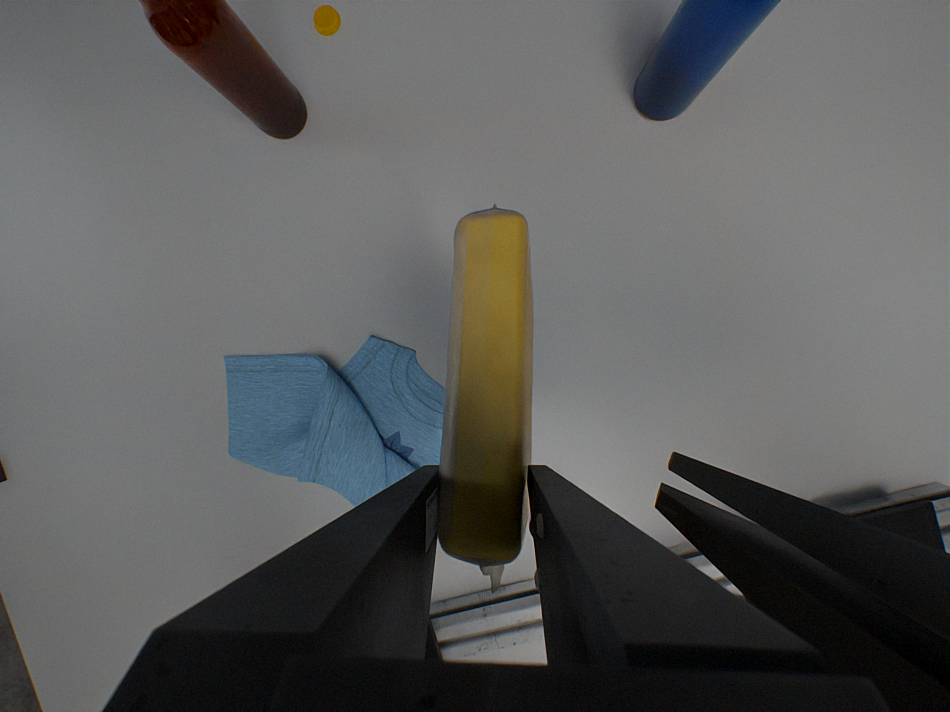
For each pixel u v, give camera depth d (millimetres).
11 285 443
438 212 399
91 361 441
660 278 386
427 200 399
